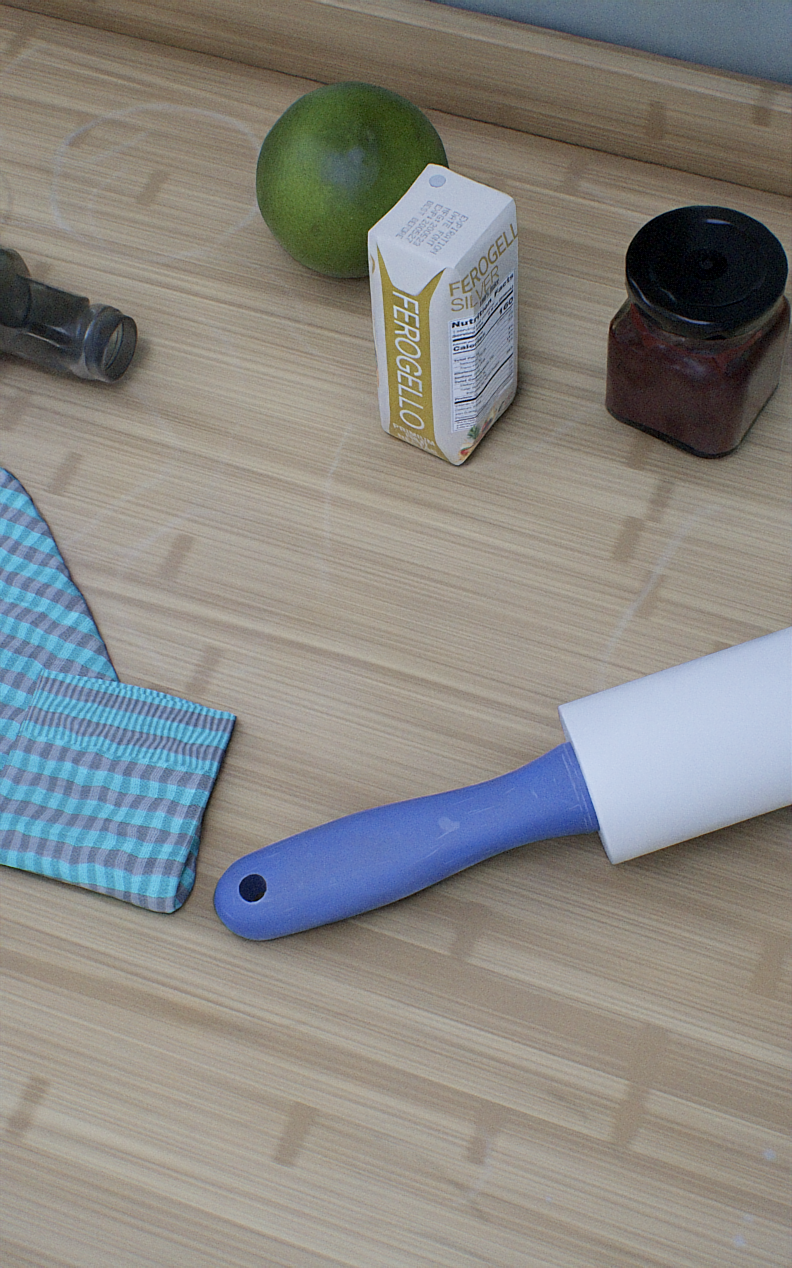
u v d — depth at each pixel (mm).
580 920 690
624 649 746
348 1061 667
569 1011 673
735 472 786
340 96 793
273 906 675
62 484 792
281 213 799
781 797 670
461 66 866
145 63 913
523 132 884
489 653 747
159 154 884
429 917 692
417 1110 657
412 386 759
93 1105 661
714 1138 650
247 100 899
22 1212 644
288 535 777
